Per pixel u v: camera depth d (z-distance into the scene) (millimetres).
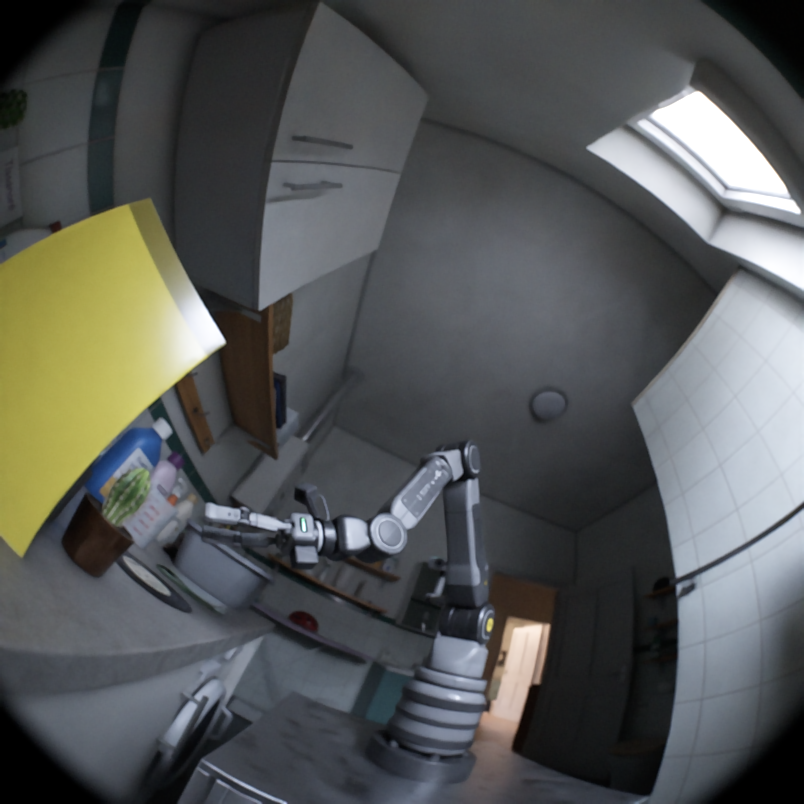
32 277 66
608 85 222
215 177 382
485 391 2289
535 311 1759
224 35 164
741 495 357
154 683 122
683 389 716
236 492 1431
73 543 110
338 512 2532
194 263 532
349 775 144
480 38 243
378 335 2294
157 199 393
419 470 460
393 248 1810
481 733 1864
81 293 104
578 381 1942
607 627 1601
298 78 253
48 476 76
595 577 2315
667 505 605
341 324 2025
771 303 352
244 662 610
